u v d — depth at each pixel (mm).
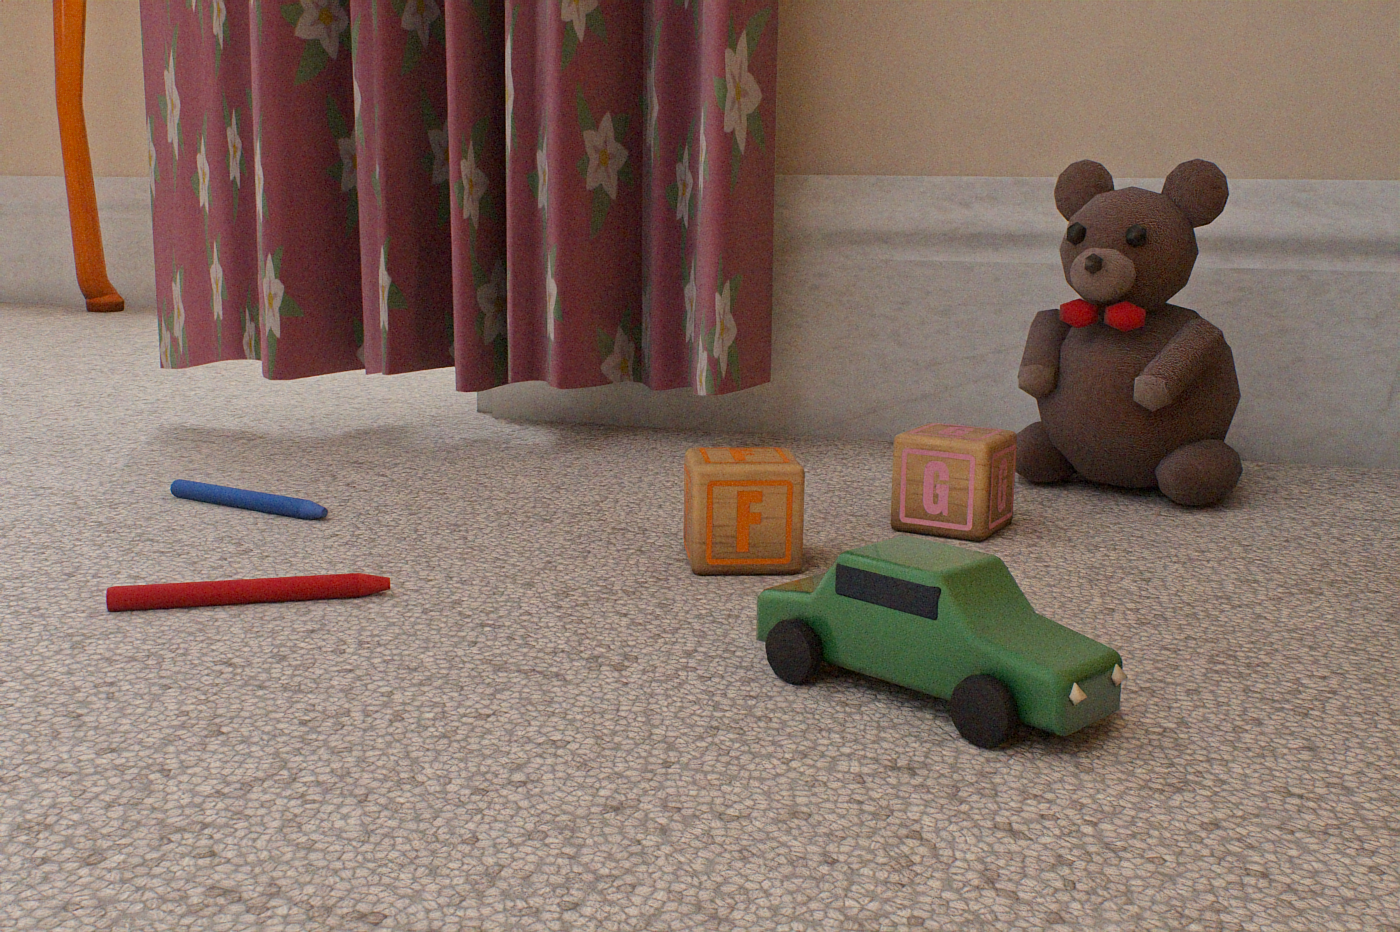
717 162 662
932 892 271
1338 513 609
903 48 756
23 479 642
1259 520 593
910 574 359
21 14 1576
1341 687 389
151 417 821
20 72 1589
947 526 551
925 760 335
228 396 908
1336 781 326
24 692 372
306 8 747
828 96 771
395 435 772
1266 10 707
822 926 258
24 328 1326
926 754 339
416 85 738
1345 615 458
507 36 692
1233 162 723
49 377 987
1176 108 726
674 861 282
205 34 765
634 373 765
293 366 767
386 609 450
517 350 716
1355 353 707
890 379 771
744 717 361
